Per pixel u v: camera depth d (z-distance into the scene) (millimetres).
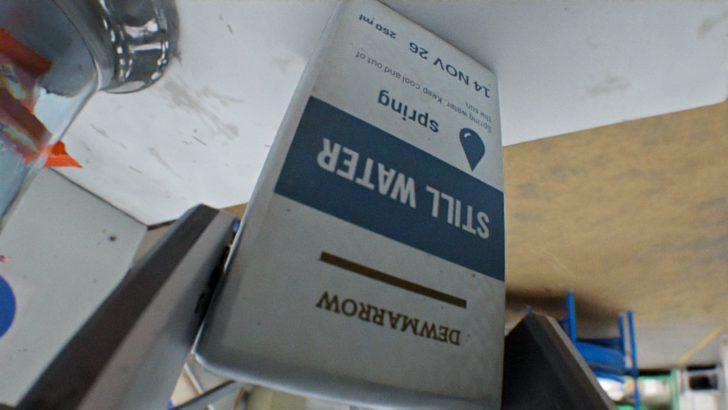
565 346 67
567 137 1256
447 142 91
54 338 250
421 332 65
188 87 157
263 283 56
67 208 279
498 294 78
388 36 98
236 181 227
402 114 87
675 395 4665
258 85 149
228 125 177
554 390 59
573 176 1437
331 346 57
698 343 3523
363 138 78
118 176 257
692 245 1700
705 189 1300
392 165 79
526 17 101
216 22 123
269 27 123
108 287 300
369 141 78
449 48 111
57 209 271
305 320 57
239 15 120
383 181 76
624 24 94
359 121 80
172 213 300
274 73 142
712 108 965
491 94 111
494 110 108
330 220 66
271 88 150
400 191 77
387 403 58
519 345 74
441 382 63
